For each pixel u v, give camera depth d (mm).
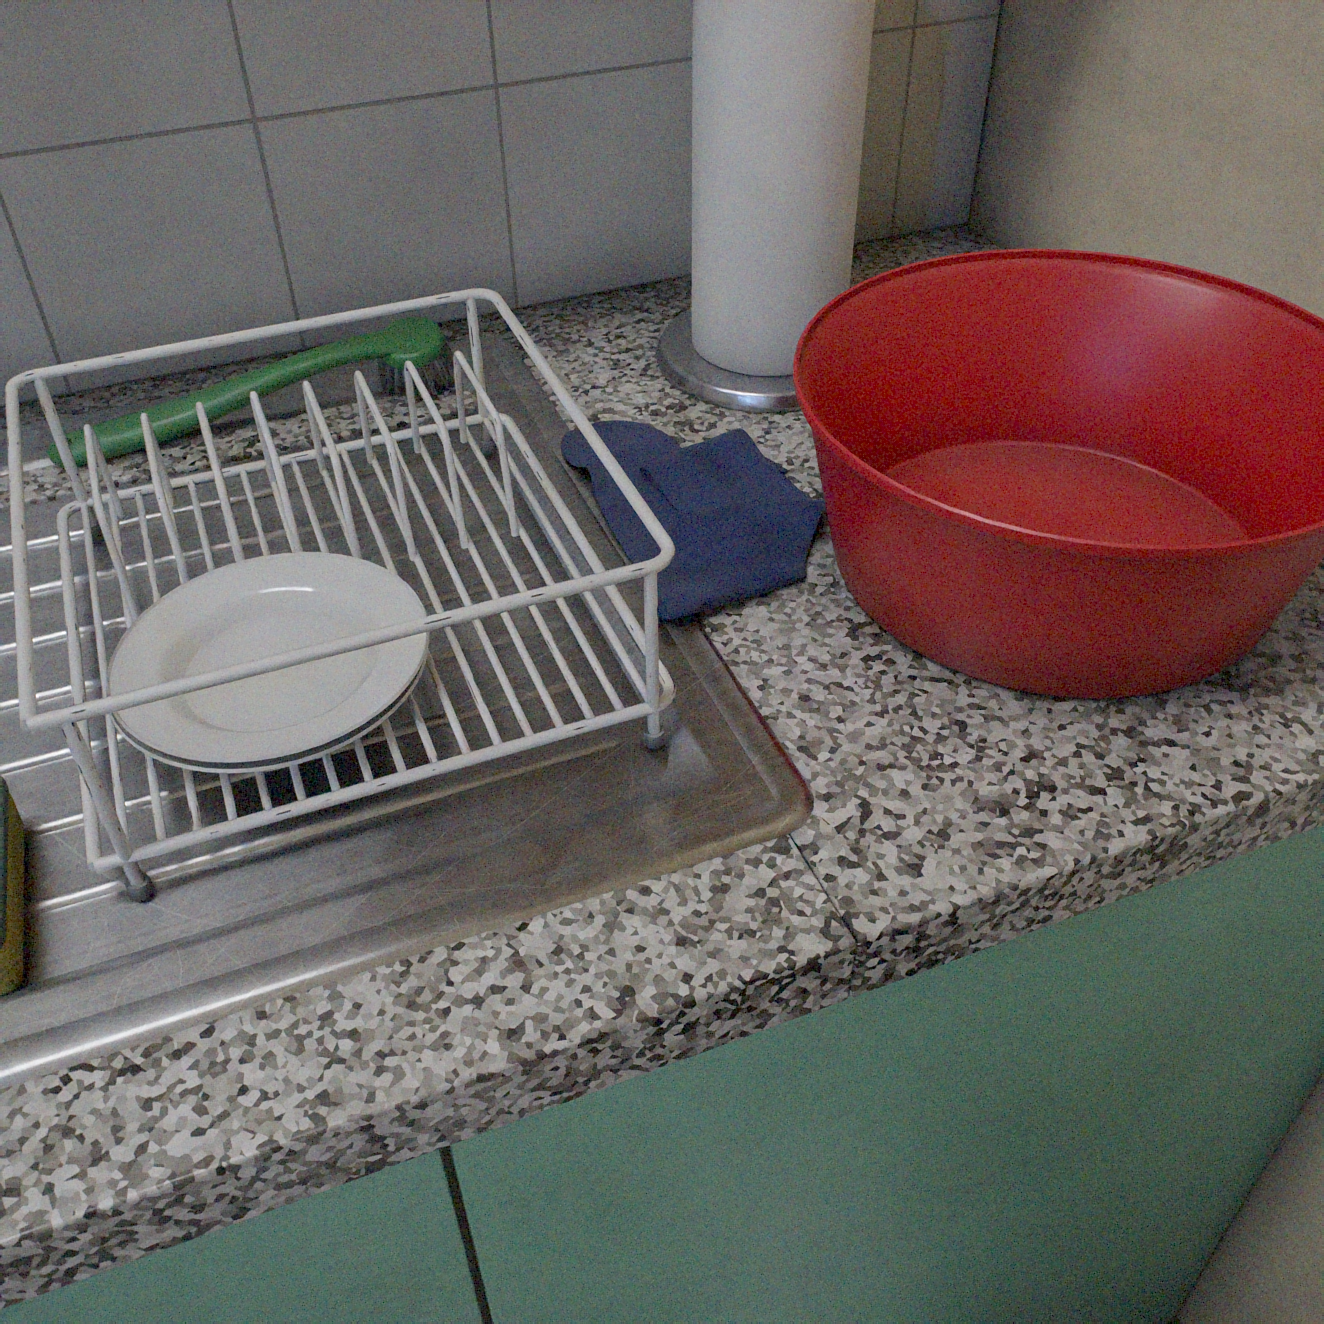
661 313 905
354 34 764
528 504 738
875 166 949
